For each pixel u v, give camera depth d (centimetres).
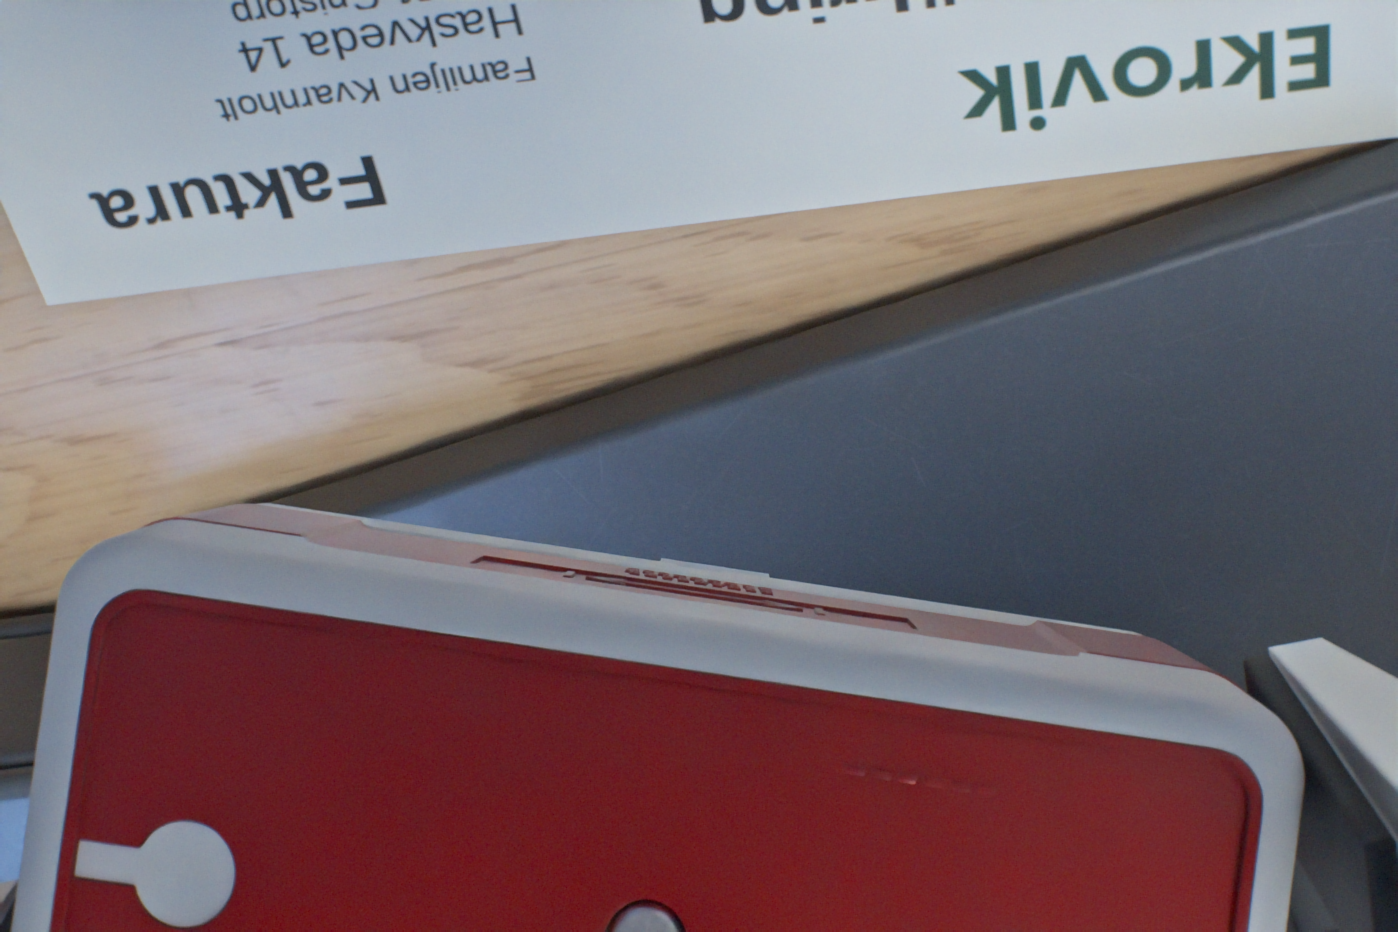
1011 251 36.3
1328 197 34.1
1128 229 35.5
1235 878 15.3
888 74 34.2
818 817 15.4
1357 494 37.5
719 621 15.6
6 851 40.1
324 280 37.2
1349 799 15.2
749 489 38.0
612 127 35.0
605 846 15.4
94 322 37.9
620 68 34.3
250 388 38.7
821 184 35.4
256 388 38.7
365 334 37.9
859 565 39.0
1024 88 34.3
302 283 37.2
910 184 35.3
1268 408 36.4
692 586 18.8
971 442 37.1
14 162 35.7
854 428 37.0
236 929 15.4
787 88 34.4
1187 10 33.3
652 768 15.4
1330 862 15.8
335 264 36.7
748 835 15.4
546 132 35.1
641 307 37.3
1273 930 15.3
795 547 38.8
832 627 16.3
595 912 15.3
